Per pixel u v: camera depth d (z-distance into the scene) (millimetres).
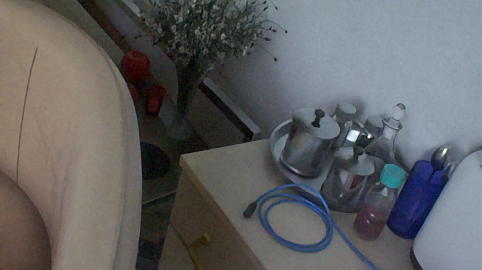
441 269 900
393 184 934
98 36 1751
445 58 1077
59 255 607
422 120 1138
